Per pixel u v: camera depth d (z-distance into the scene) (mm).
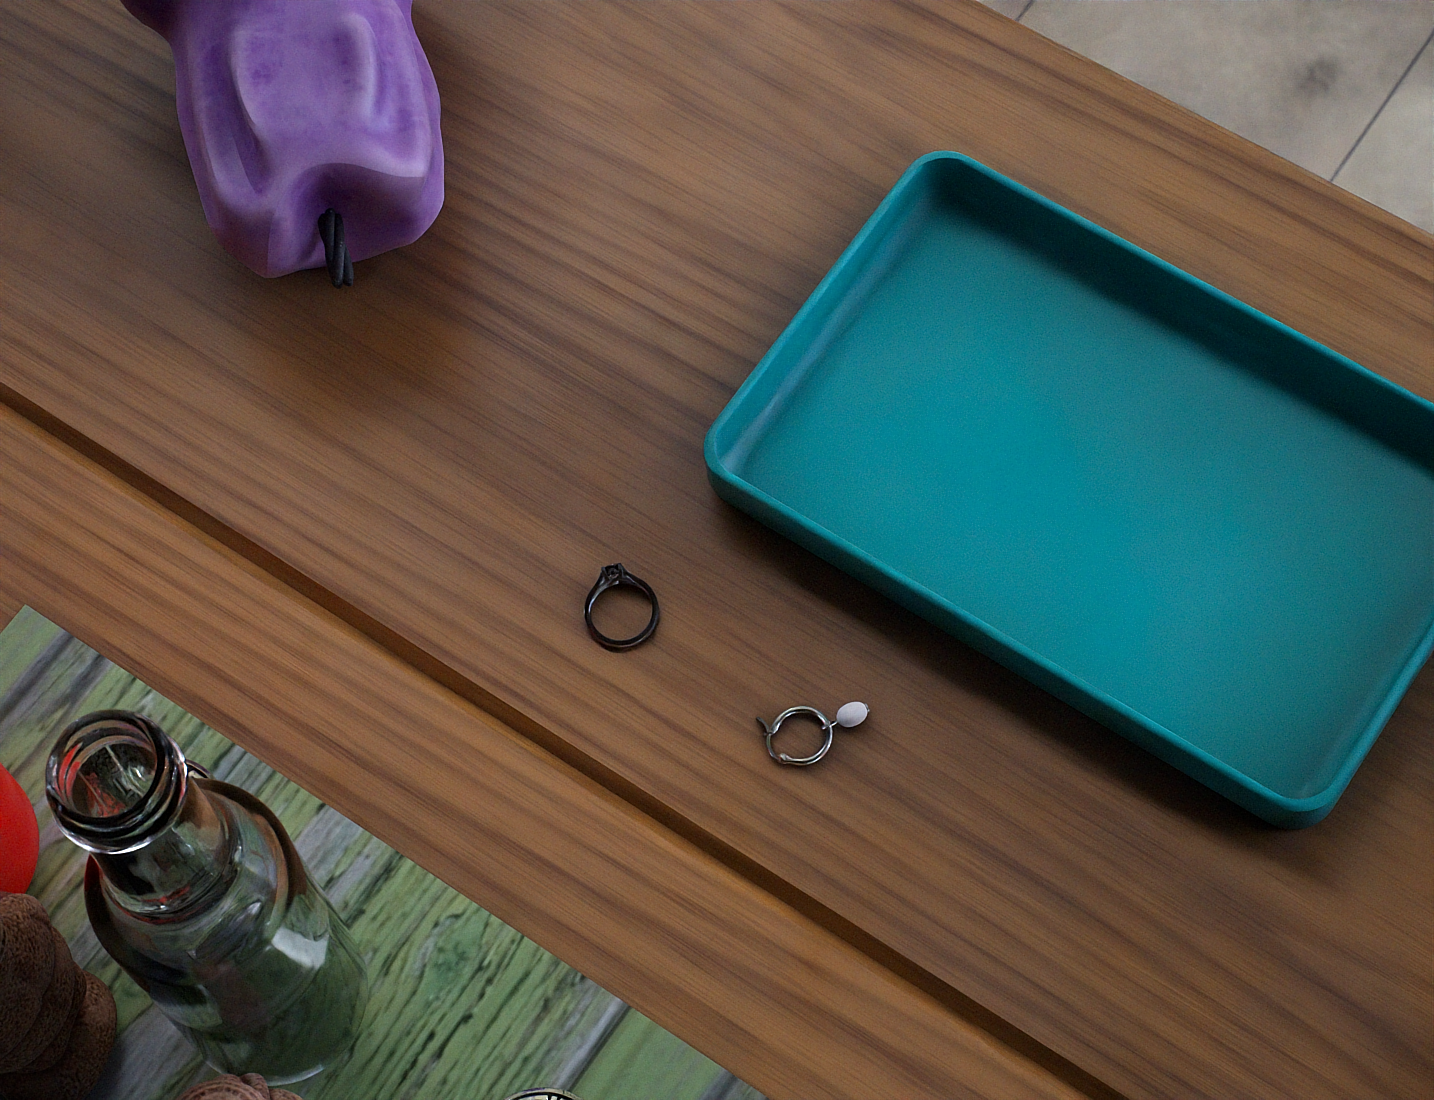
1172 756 708
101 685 750
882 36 822
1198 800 716
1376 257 779
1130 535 745
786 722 733
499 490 768
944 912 708
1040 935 704
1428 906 700
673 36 828
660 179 807
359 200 755
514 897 718
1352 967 695
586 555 758
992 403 765
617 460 769
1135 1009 694
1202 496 749
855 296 781
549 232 802
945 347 773
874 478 758
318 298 798
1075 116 806
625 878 718
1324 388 756
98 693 750
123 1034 709
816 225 797
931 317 778
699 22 829
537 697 741
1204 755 700
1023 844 714
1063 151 801
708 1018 701
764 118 813
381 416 780
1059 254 782
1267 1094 683
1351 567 737
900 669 737
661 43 827
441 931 714
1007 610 739
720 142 811
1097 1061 689
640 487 765
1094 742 724
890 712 732
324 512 769
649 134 814
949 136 806
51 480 779
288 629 755
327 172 745
